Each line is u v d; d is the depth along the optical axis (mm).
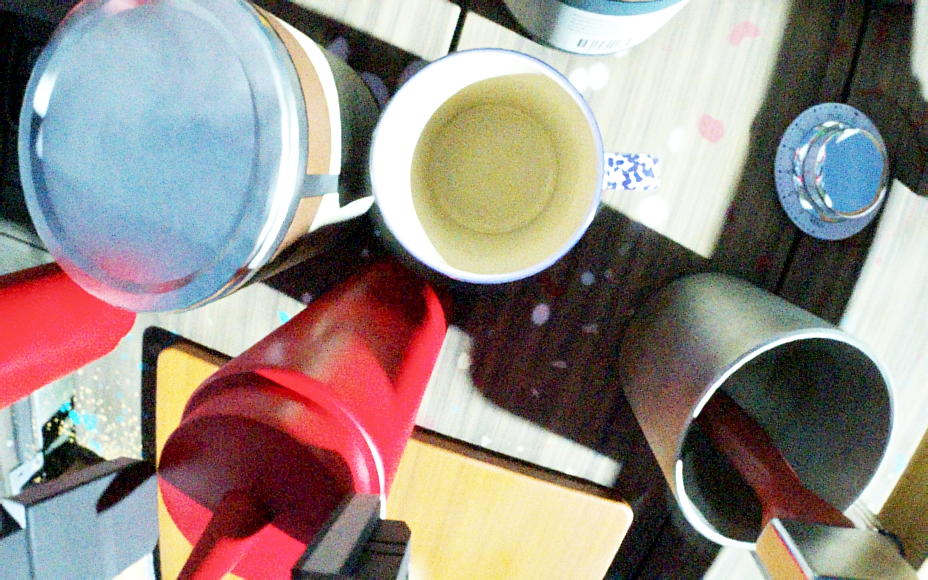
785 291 255
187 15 125
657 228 251
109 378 293
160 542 310
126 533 86
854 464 182
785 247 249
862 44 219
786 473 169
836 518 143
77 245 145
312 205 159
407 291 196
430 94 172
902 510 215
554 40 212
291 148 133
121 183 139
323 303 160
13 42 956
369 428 110
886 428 167
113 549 81
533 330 268
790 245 249
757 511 200
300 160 139
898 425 272
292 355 113
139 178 138
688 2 221
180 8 124
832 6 214
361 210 228
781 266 252
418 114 180
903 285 250
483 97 210
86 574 73
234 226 140
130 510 88
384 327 154
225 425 93
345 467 100
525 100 200
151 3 124
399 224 170
